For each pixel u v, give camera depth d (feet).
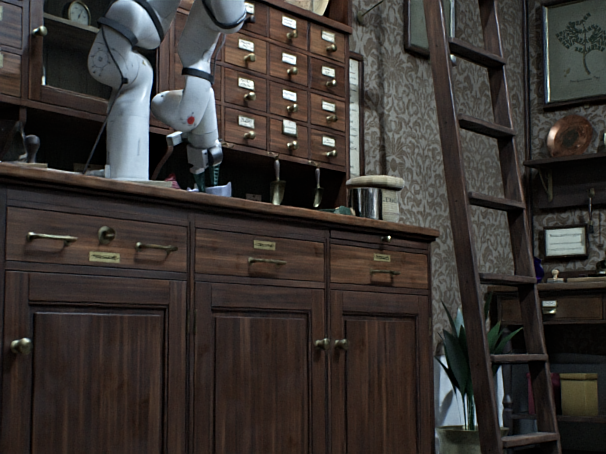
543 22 16.814
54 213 7.317
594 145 16.261
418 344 10.776
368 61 13.636
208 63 8.747
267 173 11.746
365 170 13.428
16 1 8.427
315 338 9.464
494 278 11.047
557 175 16.459
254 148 10.530
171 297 8.122
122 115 8.272
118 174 8.229
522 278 11.526
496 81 12.283
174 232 8.193
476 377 10.747
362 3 13.622
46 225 7.258
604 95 16.142
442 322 14.608
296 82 11.122
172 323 8.112
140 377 7.843
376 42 13.796
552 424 11.565
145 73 8.392
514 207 11.798
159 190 7.978
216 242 8.550
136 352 7.829
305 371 9.376
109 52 8.062
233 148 10.288
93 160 9.872
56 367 7.262
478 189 15.643
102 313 7.630
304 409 9.298
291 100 11.027
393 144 13.967
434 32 11.356
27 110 8.573
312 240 9.525
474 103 15.717
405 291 10.641
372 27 13.747
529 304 11.826
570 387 14.875
